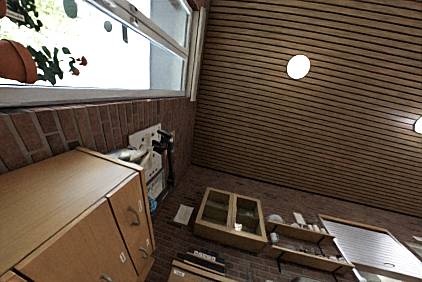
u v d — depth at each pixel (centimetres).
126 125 84.9
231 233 133.5
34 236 23.0
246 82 207.7
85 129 58.1
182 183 233.5
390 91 165.1
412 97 161.0
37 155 42.3
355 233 175.9
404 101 165.1
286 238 161.0
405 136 181.4
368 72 163.4
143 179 52.2
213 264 116.7
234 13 173.0
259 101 214.9
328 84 181.4
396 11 133.0
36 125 40.6
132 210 46.3
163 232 145.9
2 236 21.7
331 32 156.7
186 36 154.3
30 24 32.9
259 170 266.3
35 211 27.4
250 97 215.6
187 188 224.4
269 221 159.7
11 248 20.5
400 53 146.8
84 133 58.0
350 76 170.6
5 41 29.8
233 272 119.5
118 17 66.2
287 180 261.4
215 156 275.5
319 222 191.6
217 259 123.2
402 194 217.7
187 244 138.3
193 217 173.1
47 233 24.1
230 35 185.3
